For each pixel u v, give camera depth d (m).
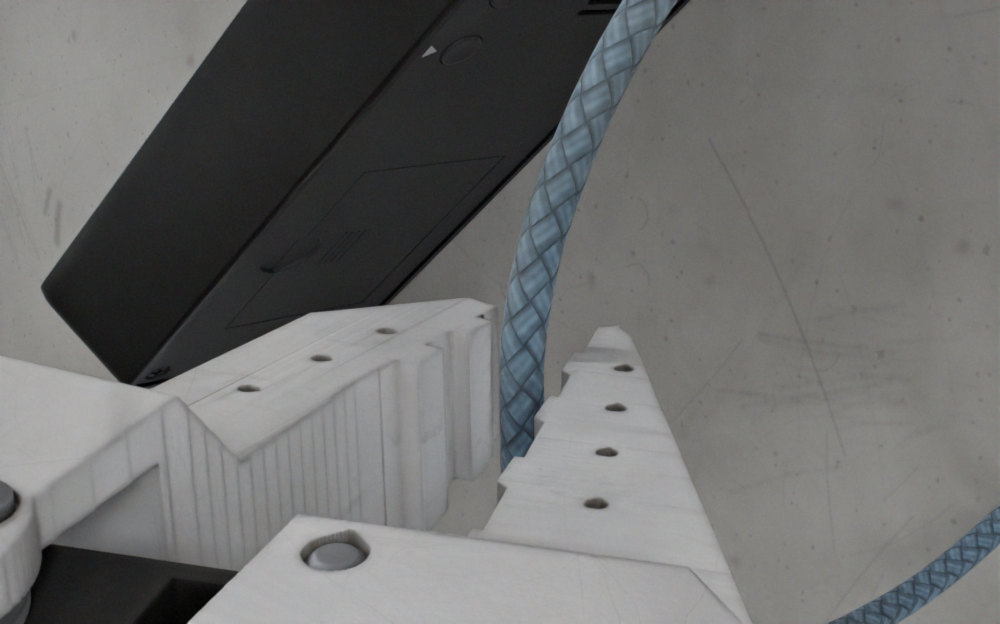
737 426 0.291
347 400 0.149
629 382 0.154
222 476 0.129
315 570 0.106
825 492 0.281
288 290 0.316
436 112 0.276
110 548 0.126
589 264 0.309
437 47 0.255
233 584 0.104
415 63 0.256
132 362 0.314
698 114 0.287
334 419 0.147
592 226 0.308
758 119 0.279
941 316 0.261
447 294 0.337
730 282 0.288
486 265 0.328
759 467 0.289
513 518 0.126
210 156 0.284
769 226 0.281
